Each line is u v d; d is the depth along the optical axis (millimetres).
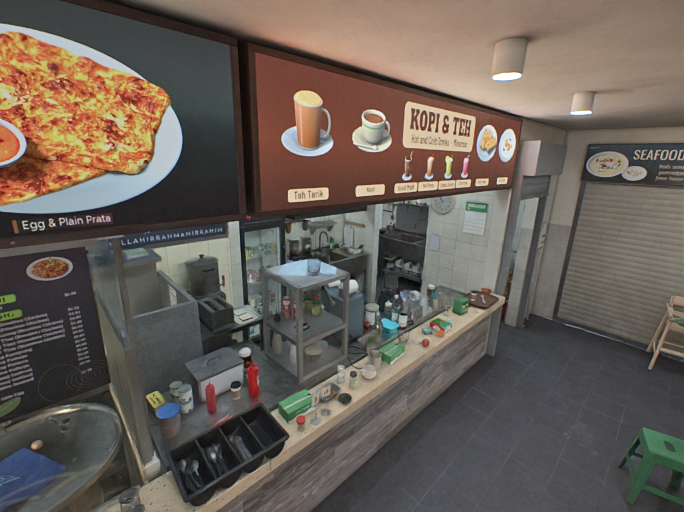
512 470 2589
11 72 870
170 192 1199
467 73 1739
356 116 1761
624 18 1040
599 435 2945
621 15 1020
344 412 2046
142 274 2987
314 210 1691
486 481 2495
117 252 1329
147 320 2244
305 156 1586
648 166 3981
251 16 1097
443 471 2566
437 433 2922
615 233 4365
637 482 2327
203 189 1279
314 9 1033
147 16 1040
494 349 4092
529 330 4761
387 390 2635
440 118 2320
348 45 1354
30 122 914
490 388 3520
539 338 4549
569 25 1103
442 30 1173
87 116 995
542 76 1760
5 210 916
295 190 1587
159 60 1092
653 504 2357
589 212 4533
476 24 1114
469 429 2975
